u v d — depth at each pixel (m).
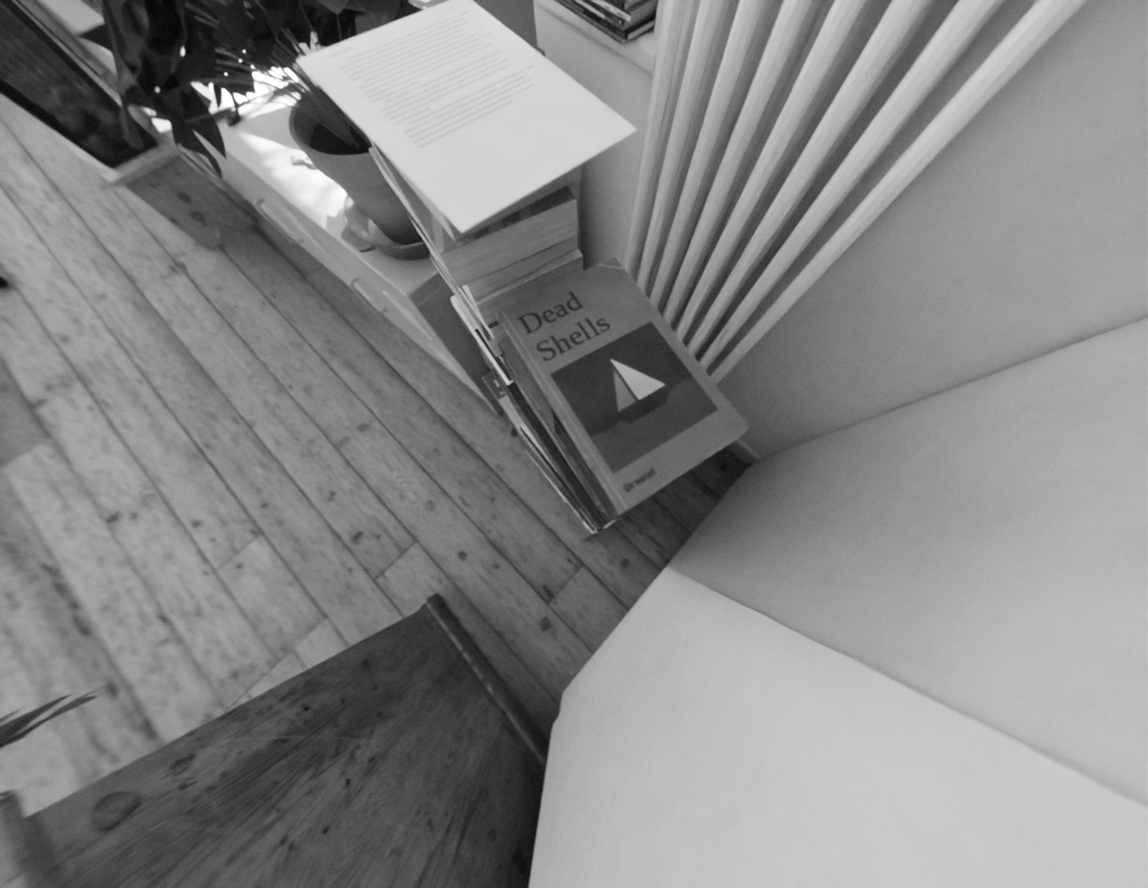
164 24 0.255
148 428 1.059
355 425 1.089
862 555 0.387
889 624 0.299
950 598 0.274
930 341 0.477
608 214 0.754
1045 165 0.308
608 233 0.799
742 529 0.724
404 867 0.417
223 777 0.345
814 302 0.558
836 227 0.460
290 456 1.050
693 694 0.409
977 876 0.150
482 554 0.986
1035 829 0.146
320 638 0.906
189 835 0.301
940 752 0.189
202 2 0.298
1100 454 0.264
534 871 0.432
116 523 0.971
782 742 0.271
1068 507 0.254
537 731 0.851
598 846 0.365
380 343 1.183
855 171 0.329
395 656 0.662
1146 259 0.306
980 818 0.161
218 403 1.093
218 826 0.319
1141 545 0.207
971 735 0.183
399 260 0.546
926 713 0.206
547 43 0.568
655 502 1.053
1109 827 0.133
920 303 0.453
